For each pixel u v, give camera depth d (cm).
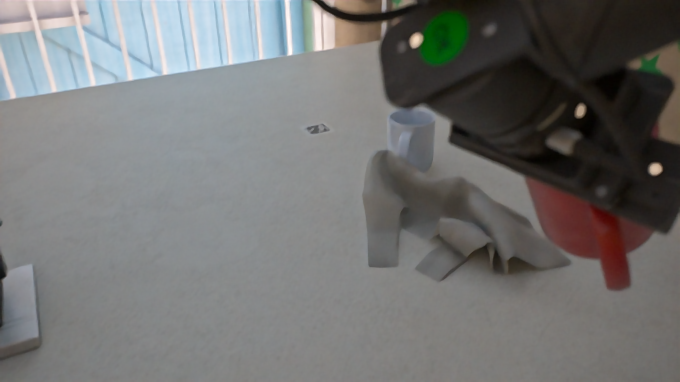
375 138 115.2
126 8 183.1
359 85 144.4
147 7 185.9
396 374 60.8
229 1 197.3
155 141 116.4
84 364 63.1
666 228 28.5
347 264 78.1
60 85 183.8
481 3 23.2
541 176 30.8
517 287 73.0
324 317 68.8
